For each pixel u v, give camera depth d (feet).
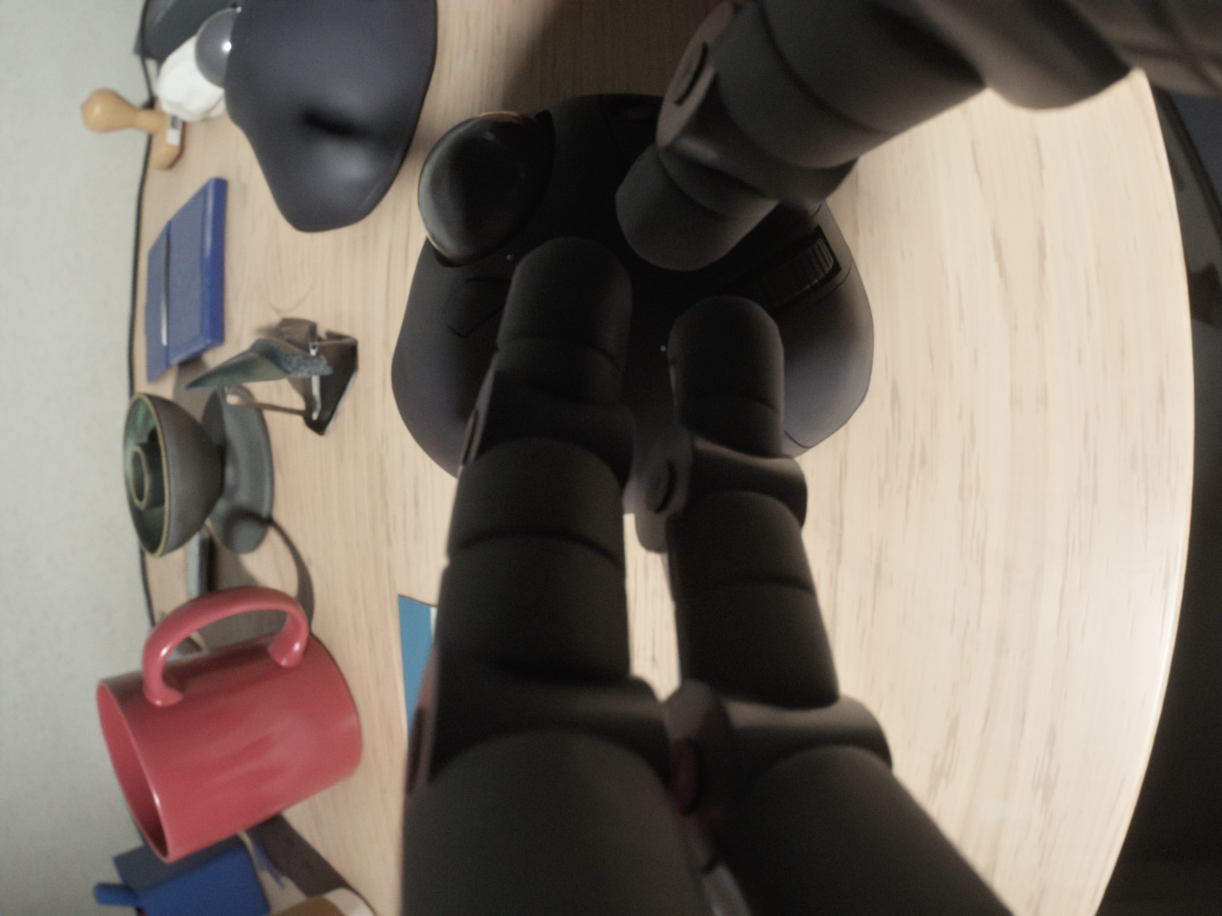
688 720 0.166
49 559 1.119
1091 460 0.347
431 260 0.385
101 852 1.118
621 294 0.231
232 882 1.103
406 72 0.589
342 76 0.555
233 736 0.638
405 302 0.679
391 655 0.745
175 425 0.762
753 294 0.318
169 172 1.118
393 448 0.706
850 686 0.448
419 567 0.698
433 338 0.386
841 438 0.442
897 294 0.410
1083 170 0.327
